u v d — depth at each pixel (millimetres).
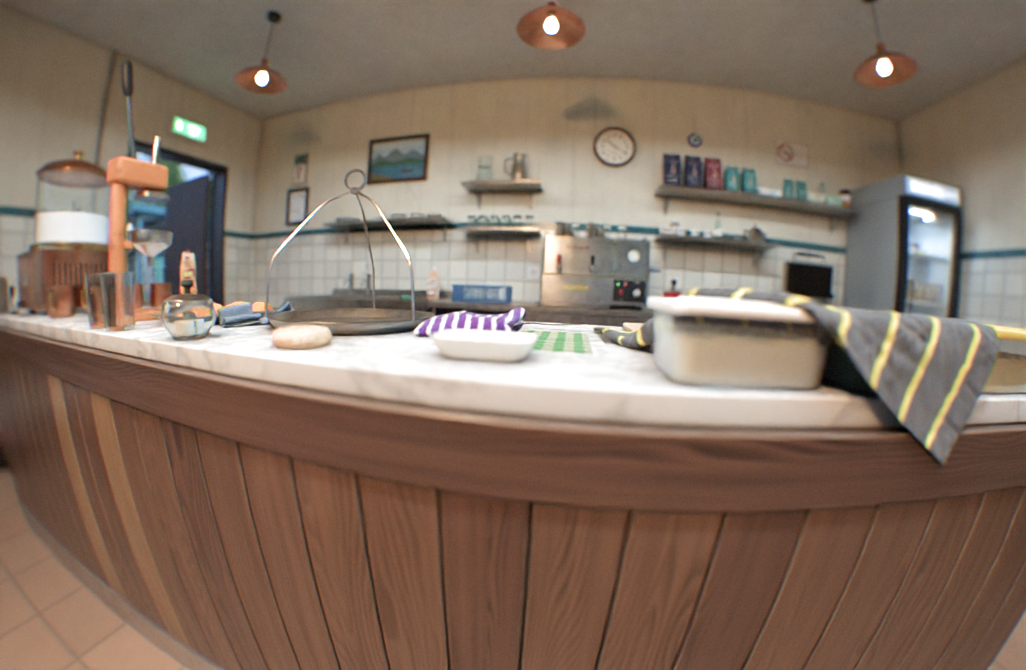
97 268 844
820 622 309
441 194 2766
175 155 2140
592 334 734
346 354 436
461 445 345
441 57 2254
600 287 2259
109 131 1578
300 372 391
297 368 391
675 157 2259
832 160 2204
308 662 461
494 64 2356
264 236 3099
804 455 290
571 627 361
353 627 422
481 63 2343
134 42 1432
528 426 332
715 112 2335
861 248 2069
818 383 352
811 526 301
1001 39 854
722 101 2312
